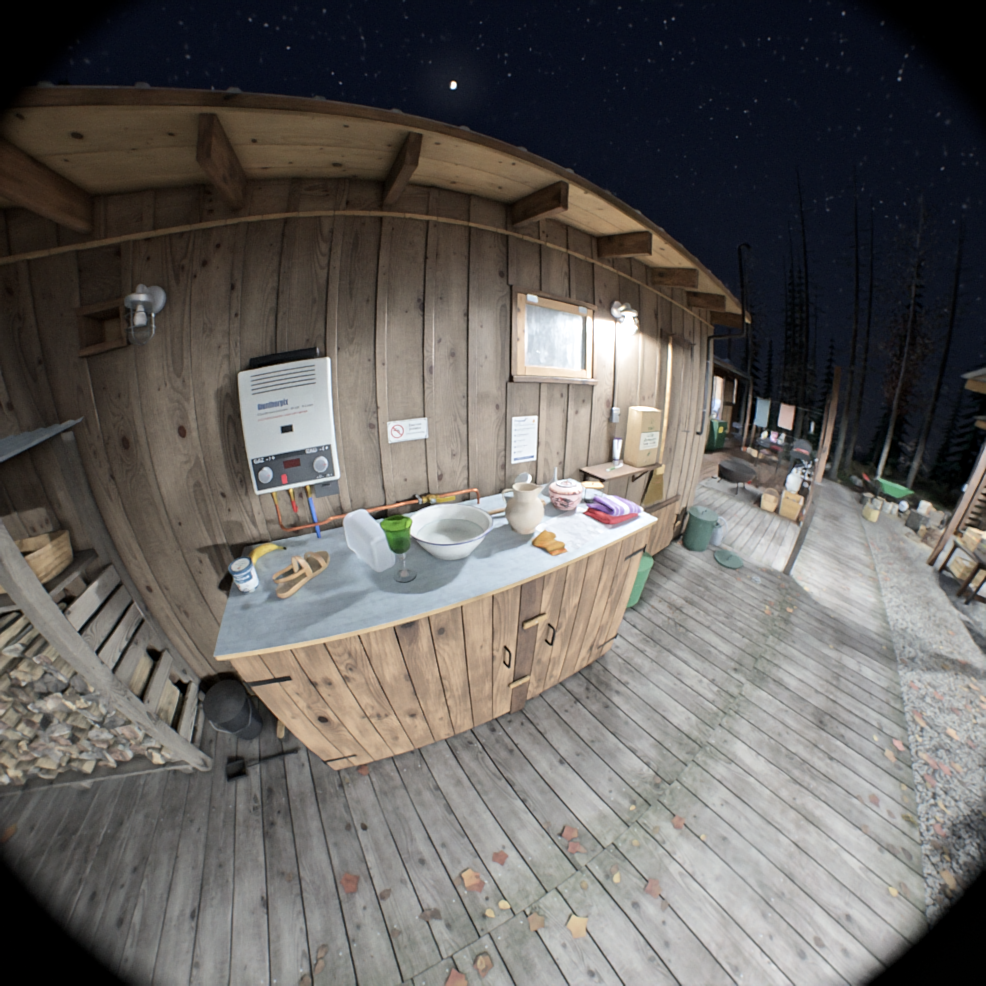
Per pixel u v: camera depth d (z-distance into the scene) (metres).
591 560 1.076
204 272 0.538
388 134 0.453
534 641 1.075
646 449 1.744
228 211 0.487
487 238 1.031
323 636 0.610
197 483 0.763
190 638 0.821
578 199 0.872
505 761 0.986
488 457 1.402
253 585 0.704
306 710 0.653
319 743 0.714
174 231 0.404
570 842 0.588
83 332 0.327
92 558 0.453
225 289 0.611
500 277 1.132
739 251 1.482
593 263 1.325
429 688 0.880
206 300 0.585
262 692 0.561
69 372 0.333
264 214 0.566
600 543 1.060
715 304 1.668
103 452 0.481
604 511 1.214
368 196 0.729
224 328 0.665
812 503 1.722
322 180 0.610
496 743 1.082
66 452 0.359
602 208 0.911
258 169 0.440
